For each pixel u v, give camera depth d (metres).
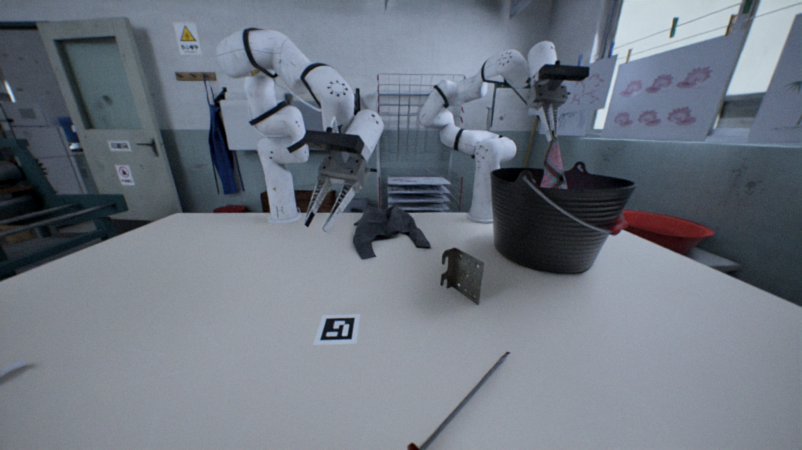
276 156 0.898
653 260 0.701
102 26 2.041
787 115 0.817
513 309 0.505
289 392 0.342
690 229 1.179
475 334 0.443
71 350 0.402
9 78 3.450
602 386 0.351
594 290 0.567
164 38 2.231
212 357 0.394
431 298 0.538
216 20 2.203
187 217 1.028
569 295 0.549
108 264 0.664
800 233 0.894
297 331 0.447
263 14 2.203
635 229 1.128
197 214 1.066
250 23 2.221
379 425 0.304
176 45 2.252
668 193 1.331
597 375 0.368
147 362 0.383
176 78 2.321
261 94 0.785
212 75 2.325
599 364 0.385
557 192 0.538
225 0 2.159
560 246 0.590
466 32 2.306
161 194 2.496
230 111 2.267
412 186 2.442
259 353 0.402
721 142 1.153
